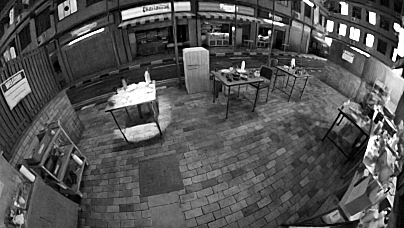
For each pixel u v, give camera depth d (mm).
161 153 1851
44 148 716
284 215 981
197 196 1326
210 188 1404
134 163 1685
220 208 1190
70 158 1400
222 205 1216
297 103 2835
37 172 642
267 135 2054
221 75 2259
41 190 417
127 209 1113
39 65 925
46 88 1176
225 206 1203
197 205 1230
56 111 1383
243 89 3445
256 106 2773
